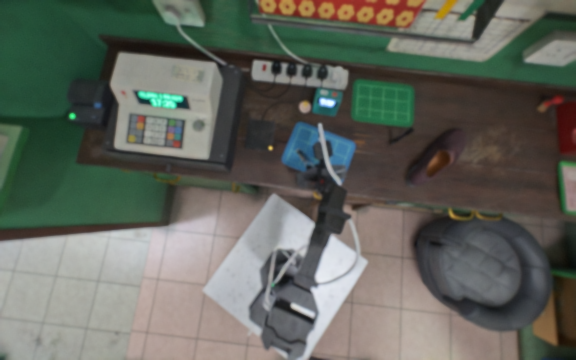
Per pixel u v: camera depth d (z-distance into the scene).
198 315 1.524
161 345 1.491
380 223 1.640
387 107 0.866
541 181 0.825
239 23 0.736
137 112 0.713
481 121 0.863
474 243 1.335
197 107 0.697
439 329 1.522
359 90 0.877
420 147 0.844
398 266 1.590
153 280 1.559
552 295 1.379
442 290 1.377
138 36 0.849
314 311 0.465
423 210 1.561
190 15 0.678
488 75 0.838
